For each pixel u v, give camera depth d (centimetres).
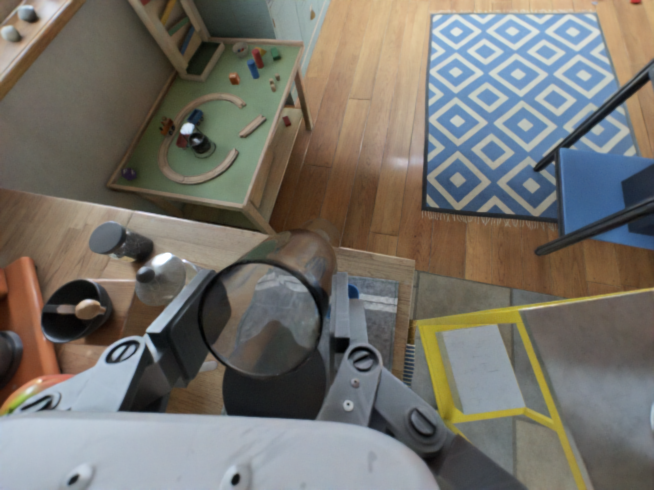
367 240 151.7
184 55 130.7
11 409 38.4
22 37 82.7
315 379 44.7
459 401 99.7
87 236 63.4
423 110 182.1
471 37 202.7
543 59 187.5
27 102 83.5
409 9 223.4
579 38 191.5
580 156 132.0
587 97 171.8
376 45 211.0
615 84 173.4
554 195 149.7
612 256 135.1
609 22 195.1
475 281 137.8
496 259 140.5
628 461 36.3
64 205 67.7
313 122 188.1
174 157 115.7
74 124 97.2
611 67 178.9
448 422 102.0
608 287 130.1
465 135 170.5
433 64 196.3
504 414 103.8
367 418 6.1
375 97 190.9
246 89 126.9
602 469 36.3
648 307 42.8
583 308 43.8
